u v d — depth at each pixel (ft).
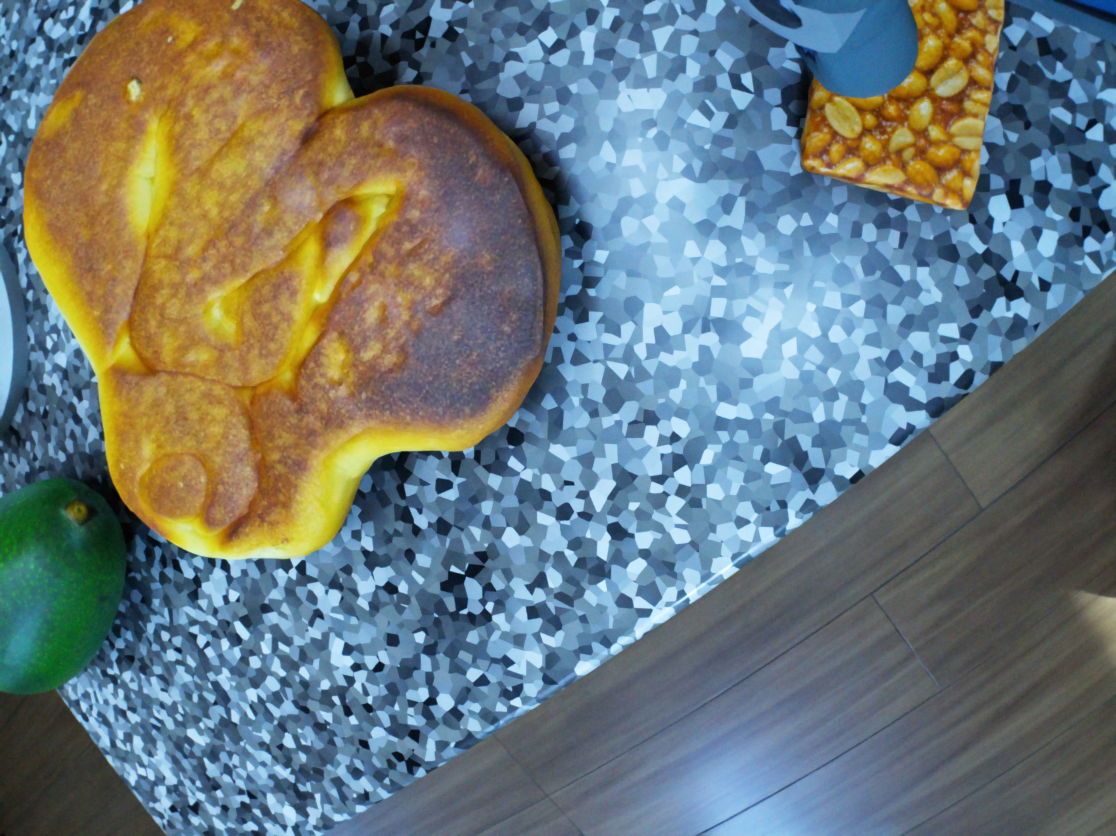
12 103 0.867
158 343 0.650
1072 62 0.567
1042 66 0.576
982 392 3.331
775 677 3.818
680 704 3.972
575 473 0.754
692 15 0.650
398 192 0.606
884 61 0.421
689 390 0.713
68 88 0.602
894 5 0.390
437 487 0.793
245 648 0.900
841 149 0.598
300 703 0.893
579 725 4.142
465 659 0.821
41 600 0.753
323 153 0.599
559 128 0.699
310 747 0.903
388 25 0.721
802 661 3.768
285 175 0.605
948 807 3.698
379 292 0.621
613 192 0.698
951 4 0.549
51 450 0.937
